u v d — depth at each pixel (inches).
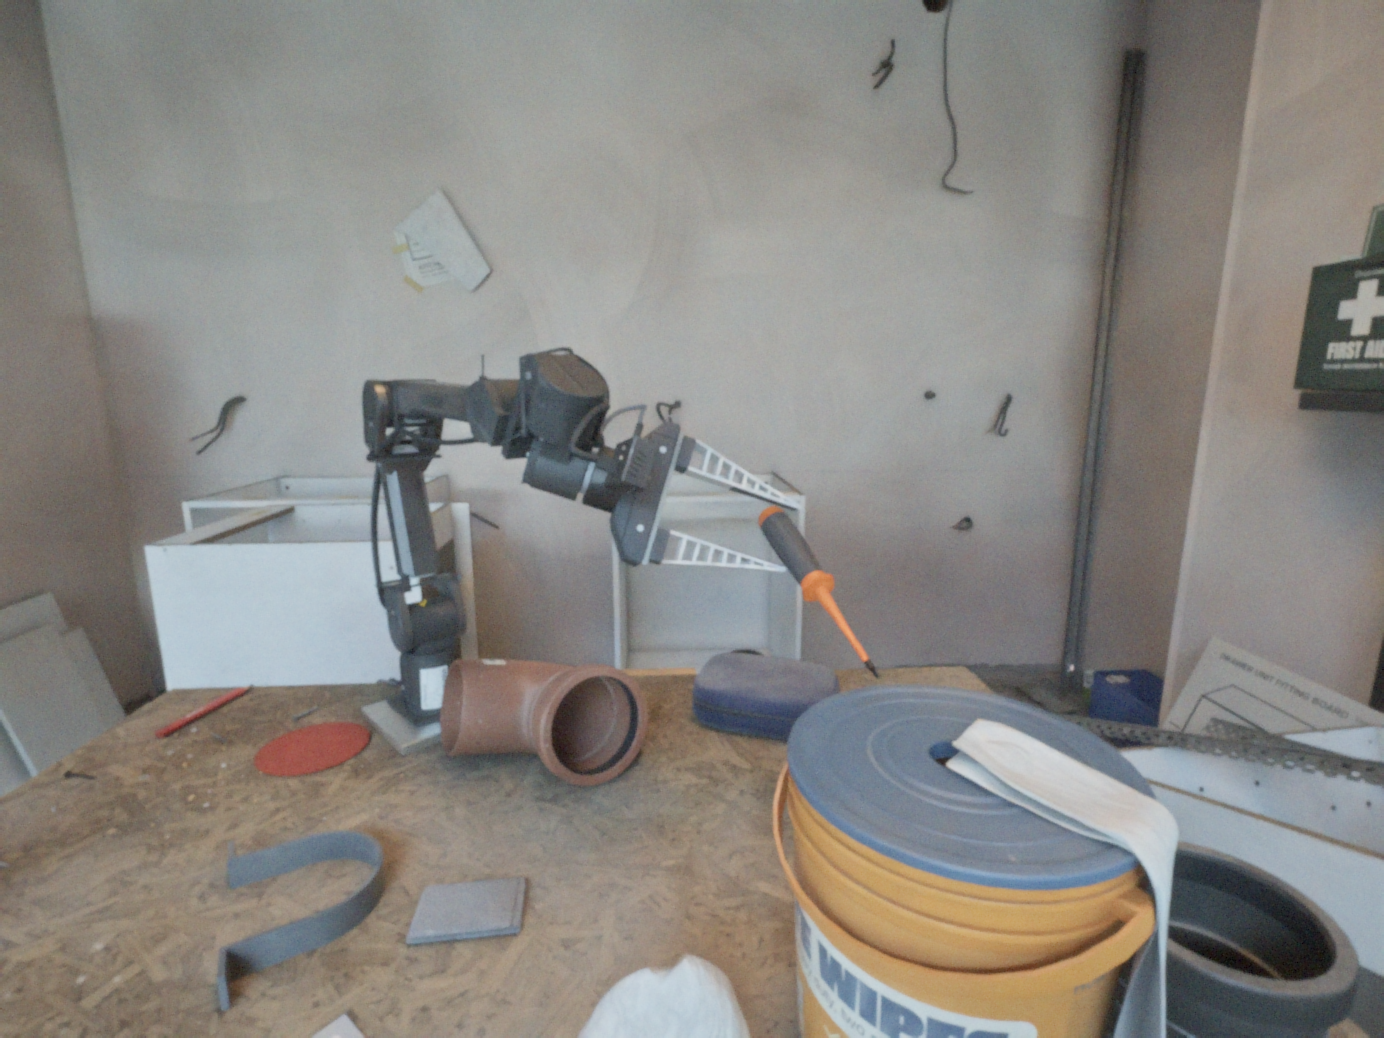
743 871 25.14
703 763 32.25
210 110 90.26
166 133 90.42
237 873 24.20
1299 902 17.22
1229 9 82.27
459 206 94.60
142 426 97.30
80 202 91.29
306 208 93.32
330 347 96.99
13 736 76.11
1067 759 14.71
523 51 91.46
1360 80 52.83
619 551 24.92
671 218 96.81
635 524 24.50
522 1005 19.73
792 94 94.77
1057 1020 12.71
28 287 84.54
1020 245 100.88
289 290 95.18
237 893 24.02
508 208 95.08
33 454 84.96
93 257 92.68
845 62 94.45
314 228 93.87
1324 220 55.78
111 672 96.71
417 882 24.56
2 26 81.55
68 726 82.19
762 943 21.92
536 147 93.83
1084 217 100.74
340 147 92.17
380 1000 19.88
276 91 90.36
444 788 30.23
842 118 95.82
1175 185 91.07
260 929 22.44
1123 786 13.97
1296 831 26.02
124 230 92.30
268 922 22.73
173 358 95.84
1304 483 57.76
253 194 92.54
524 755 32.91
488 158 93.68
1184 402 89.96
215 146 91.11
